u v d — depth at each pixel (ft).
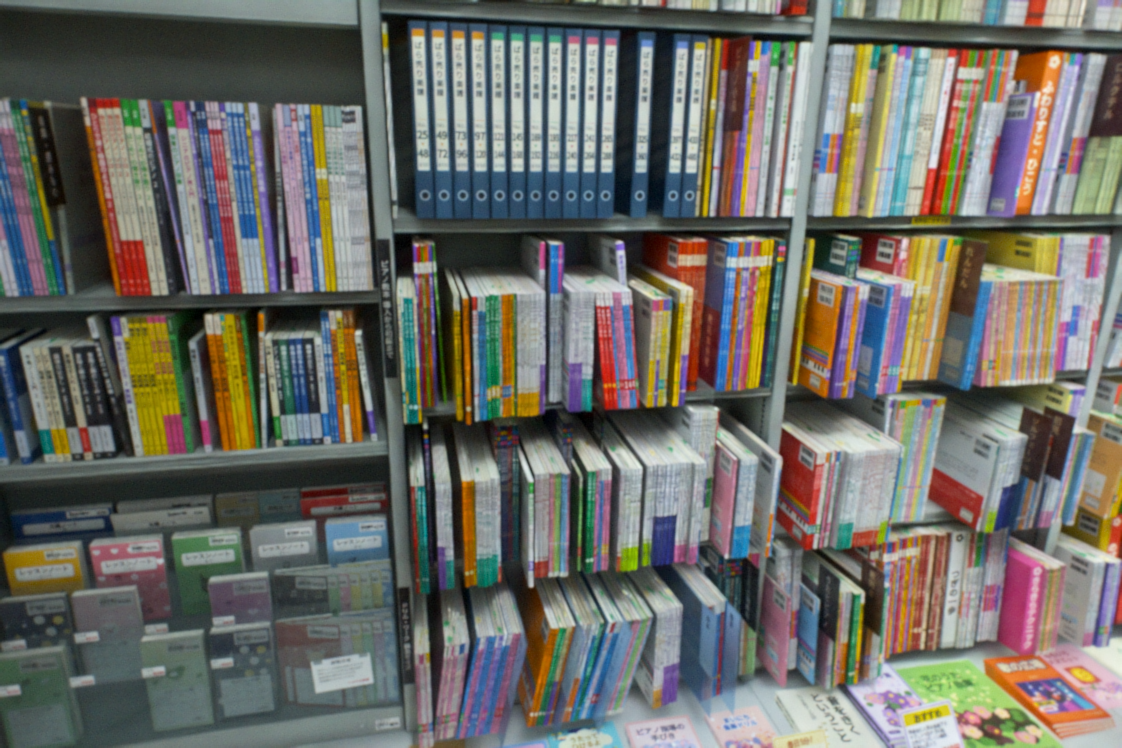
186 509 4.901
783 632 5.288
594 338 4.420
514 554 4.889
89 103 3.609
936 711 5.080
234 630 4.843
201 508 4.921
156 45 4.235
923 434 5.288
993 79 4.532
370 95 3.910
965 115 4.606
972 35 4.558
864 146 4.530
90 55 4.185
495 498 4.470
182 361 4.208
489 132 4.017
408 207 4.733
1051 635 5.773
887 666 5.826
